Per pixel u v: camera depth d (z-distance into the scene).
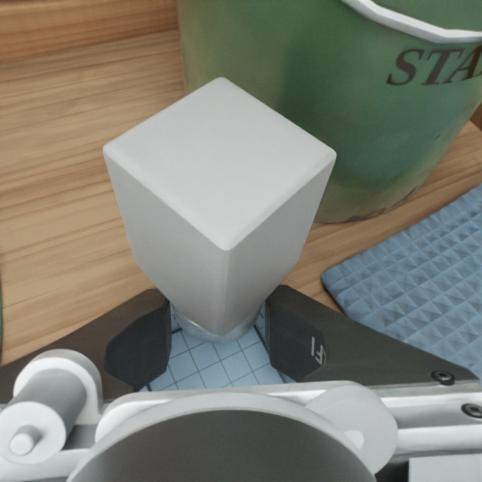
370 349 0.113
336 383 0.074
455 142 0.266
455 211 0.220
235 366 0.173
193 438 0.055
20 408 0.071
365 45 0.132
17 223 0.203
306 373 0.136
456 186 0.245
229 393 0.065
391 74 0.140
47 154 0.229
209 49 0.165
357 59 0.137
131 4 0.279
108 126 0.245
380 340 0.118
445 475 0.078
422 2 0.120
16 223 0.203
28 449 0.069
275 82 0.154
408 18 0.123
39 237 0.200
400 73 0.141
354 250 0.213
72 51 0.279
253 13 0.138
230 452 0.052
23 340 0.173
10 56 0.269
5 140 0.231
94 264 0.195
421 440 0.085
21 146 0.230
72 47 0.283
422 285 0.194
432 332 0.180
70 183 0.219
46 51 0.277
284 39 0.139
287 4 0.129
